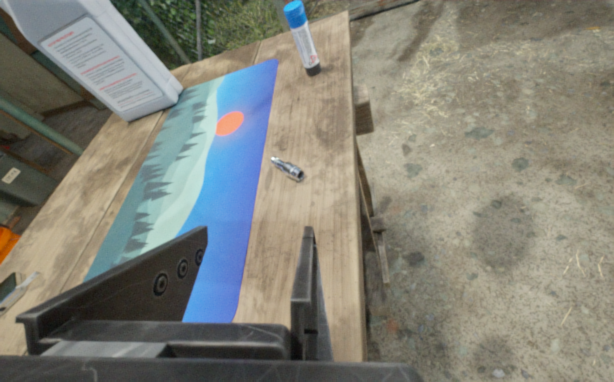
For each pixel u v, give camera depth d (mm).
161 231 309
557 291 772
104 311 67
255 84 431
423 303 872
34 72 2948
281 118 355
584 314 726
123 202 371
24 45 2348
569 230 846
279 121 353
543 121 1085
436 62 1515
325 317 104
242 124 377
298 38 342
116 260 308
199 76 534
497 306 801
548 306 761
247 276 237
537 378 689
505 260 860
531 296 786
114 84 450
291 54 449
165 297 94
